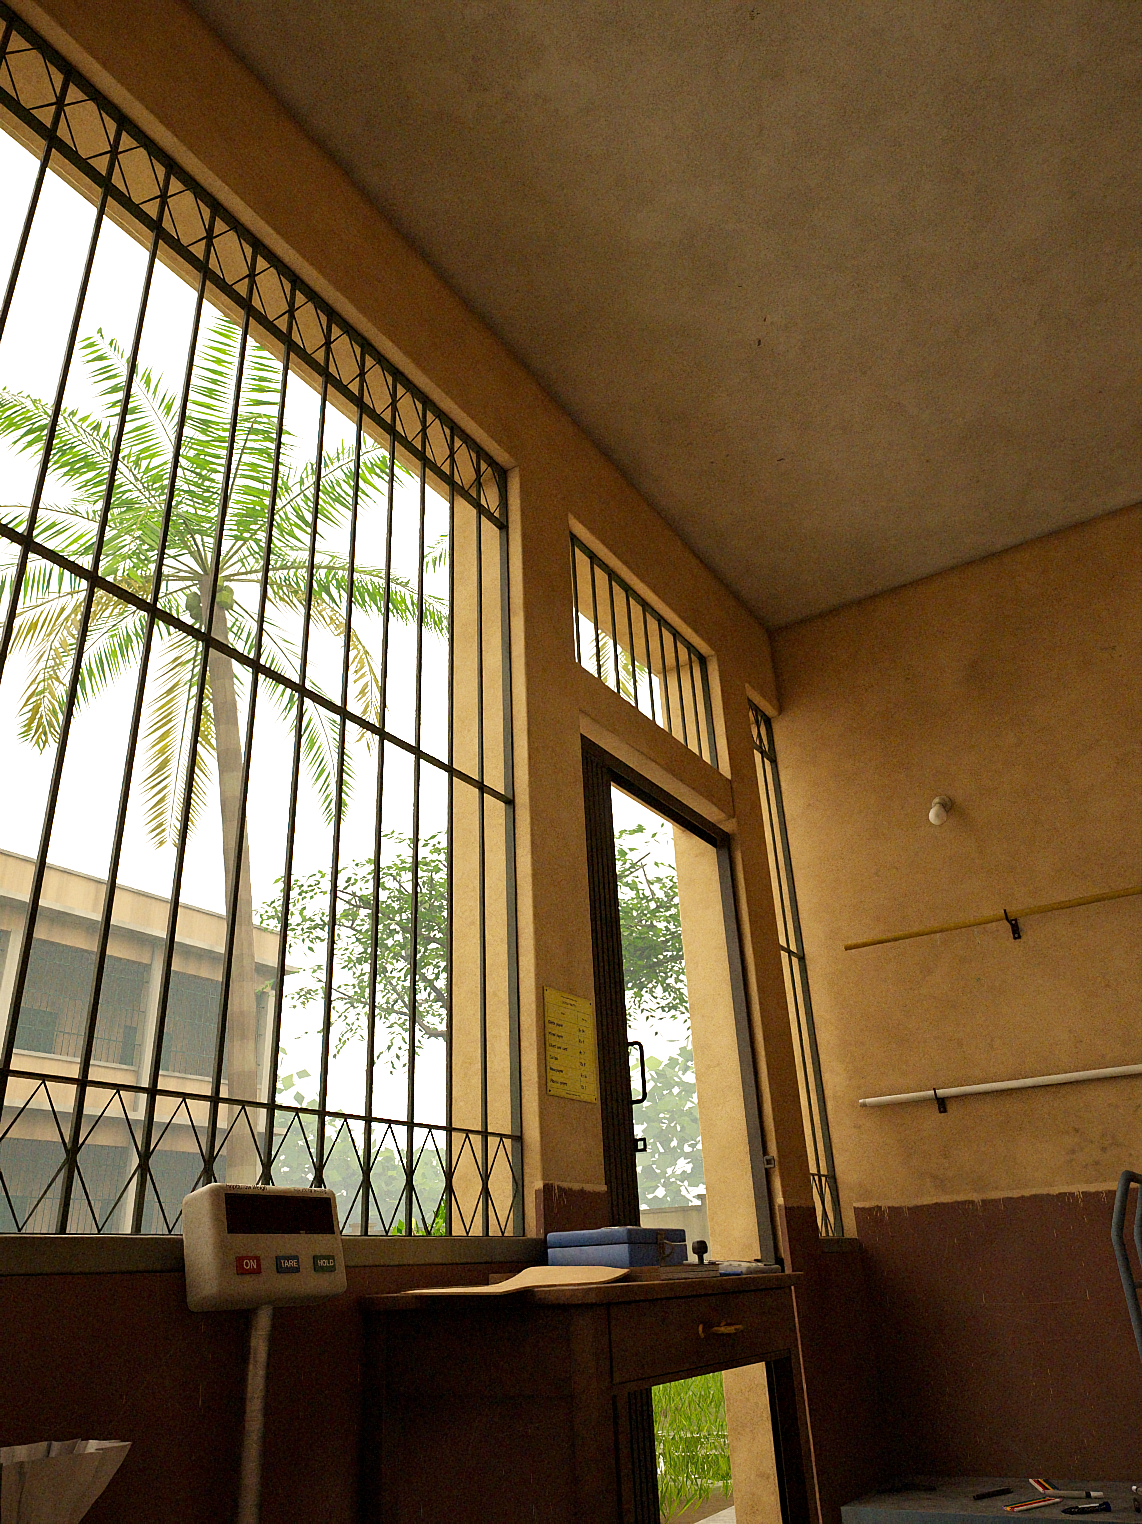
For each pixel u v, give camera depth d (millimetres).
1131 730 3606
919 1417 3245
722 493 3722
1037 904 3578
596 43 2336
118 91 1988
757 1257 3089
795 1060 3843
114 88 1983
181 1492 1336
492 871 2504
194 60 2186
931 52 2383
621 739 3064
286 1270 1449
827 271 2905
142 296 1954
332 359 2594
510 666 2704
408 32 2298
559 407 3303
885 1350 3360
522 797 2533
